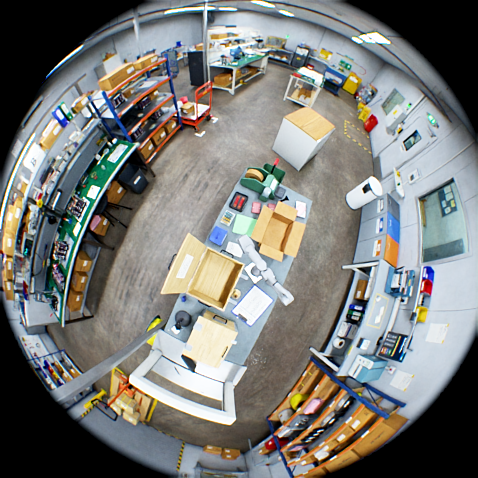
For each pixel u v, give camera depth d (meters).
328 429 0.673
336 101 3.676
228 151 2.533
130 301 1.822
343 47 2.207
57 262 1.025
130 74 0.822
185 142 2.505
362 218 2.474
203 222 2.210
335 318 2.078
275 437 0.916
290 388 1.725
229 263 1.310
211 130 2.625
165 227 2.133
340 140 3.020
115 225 2.039
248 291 1.318
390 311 1.319
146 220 2.122
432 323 0.600
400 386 0.461
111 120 1.355
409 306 1.096
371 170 2.946
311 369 1.705
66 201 1.193
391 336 0.996
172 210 2.200
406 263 1.445
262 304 1.303
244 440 1.226
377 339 1.221
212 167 2.426
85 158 1.255
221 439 1.196
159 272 1.984
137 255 1.992
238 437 1.260
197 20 2.049
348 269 2.285
